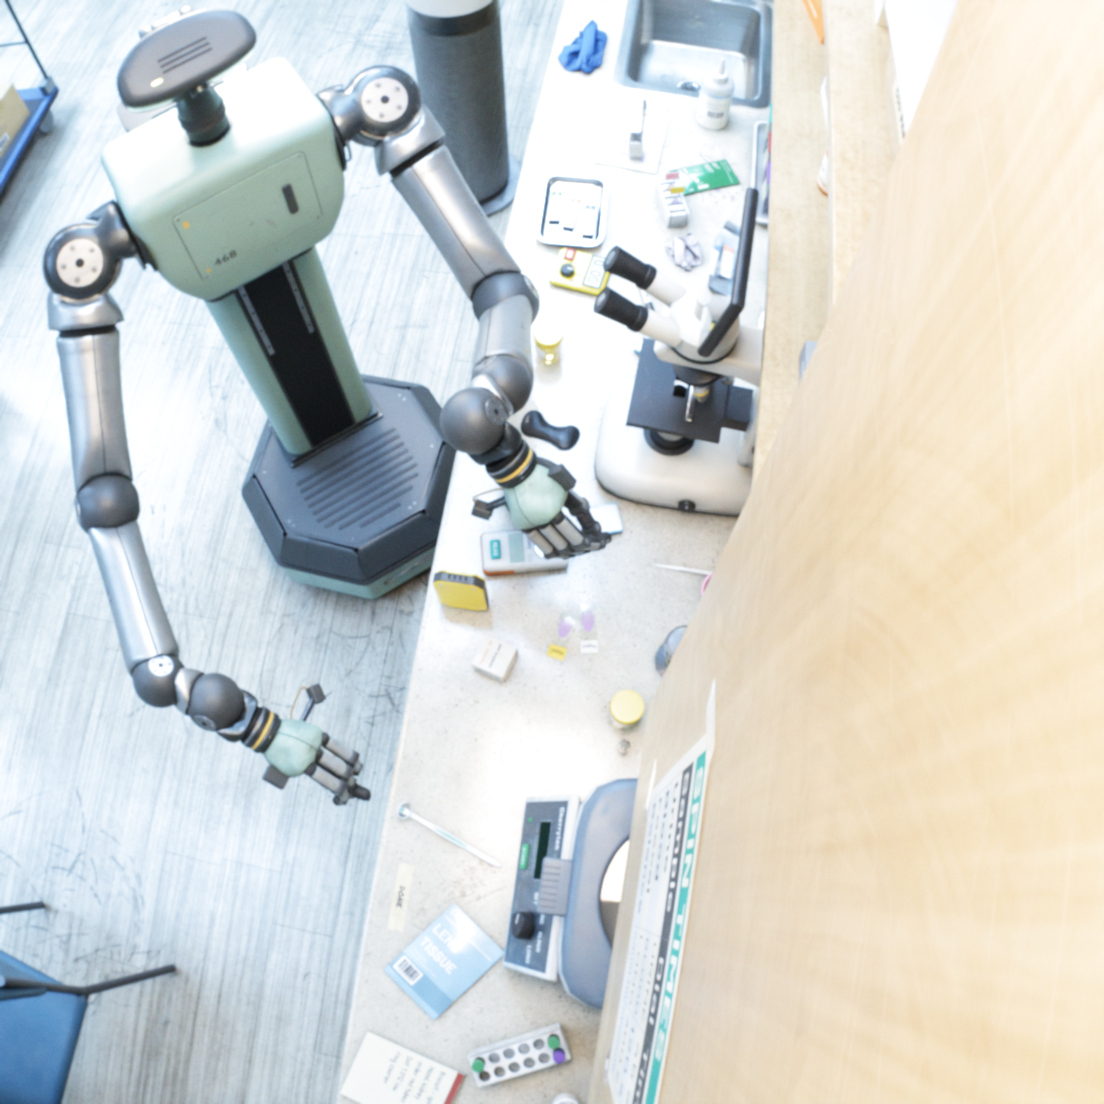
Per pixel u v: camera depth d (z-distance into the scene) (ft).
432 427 7.427
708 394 4.137
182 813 7.257
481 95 7.718
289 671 7.651
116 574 3.940
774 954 0.745
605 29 6.071
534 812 4.102
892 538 0.622
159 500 8.156
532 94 9.729
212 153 3.707
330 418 7.095
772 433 3.235
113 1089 6.468
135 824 7.218
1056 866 0.320
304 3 10.397
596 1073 2.369
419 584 7.892
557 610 4.690
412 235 9.069
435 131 4.138
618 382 5.102
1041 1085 0.282
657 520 4.842
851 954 0.547
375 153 4.241
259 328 5.709
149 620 3.876
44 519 8.106
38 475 8.255
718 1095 0.829
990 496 0.453
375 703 7.566
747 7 6.197
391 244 9.035
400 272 8.919
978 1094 0.329
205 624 7.780
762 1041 0.715
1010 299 0.445
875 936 0.511
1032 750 0.362
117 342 4.014
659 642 4.635
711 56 6.612
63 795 7.282
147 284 8.946
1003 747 0.393
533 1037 3.883
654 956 1.574
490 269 4.396
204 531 8.055
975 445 0.483
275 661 7.678
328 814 7.272
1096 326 0.346
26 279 9.034
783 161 3.652
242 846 7.178
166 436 8.365
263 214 4.060
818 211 3.564
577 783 4.415
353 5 10.346
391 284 8.874
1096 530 0.334
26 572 7.936
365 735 7.481
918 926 0.449
